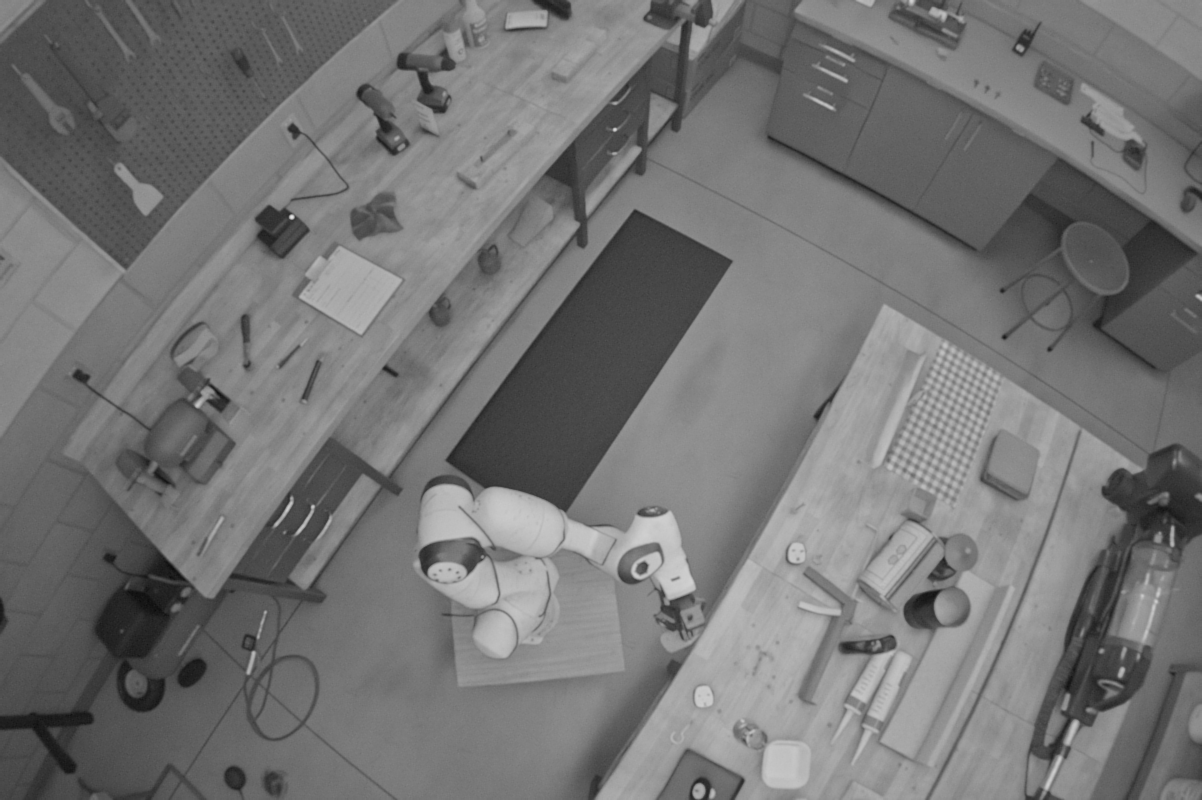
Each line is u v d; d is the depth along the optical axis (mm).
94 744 2219
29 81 1059
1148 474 1422
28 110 1124
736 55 3480
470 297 2738
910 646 1564
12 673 1789
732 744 1493
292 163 2057
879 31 2395
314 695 2326
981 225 2793
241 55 1548
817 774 1456
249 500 1732
